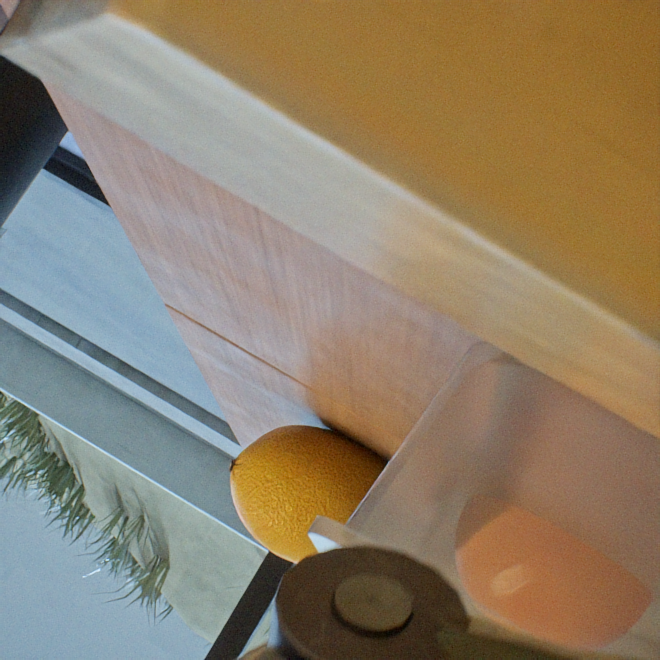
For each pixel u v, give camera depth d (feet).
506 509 1.420
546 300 0.316
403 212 0.304
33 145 6.267
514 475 1.334
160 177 1.044
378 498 1.675
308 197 0.372
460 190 0.276
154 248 1.314
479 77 0.270
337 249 0.474
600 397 0.475
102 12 0.268
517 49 0.270
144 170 1.053
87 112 0.991
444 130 0.272
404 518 1.718
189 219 1.118
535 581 1.385
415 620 0.293
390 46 0.266
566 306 0.308
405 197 0.280
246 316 1.367
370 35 0.264
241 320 1.403
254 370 1.660
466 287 0.376
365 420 1.544
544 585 1.381
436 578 0.307
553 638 1.415
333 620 0.290
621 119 0.278
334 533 1.657
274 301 1.224
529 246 0.282
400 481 1.737
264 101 0.265
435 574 0.308
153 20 0.258
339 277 1.014
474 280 0.352
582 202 0.281
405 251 0.370
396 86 0.268
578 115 0.276
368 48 0.265
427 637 0.288
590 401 0.937
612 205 0.283
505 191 0.278
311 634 0.285
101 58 0.329
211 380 1.976
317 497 1.646
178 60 0.270
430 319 0.977
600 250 0.285
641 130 0.279
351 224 0.378
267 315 1.301
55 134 6.369
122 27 0.268
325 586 0.300
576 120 0.276
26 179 6.330
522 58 0.271
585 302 0.288
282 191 0.393
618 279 0.287
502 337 0.461
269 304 1.249
